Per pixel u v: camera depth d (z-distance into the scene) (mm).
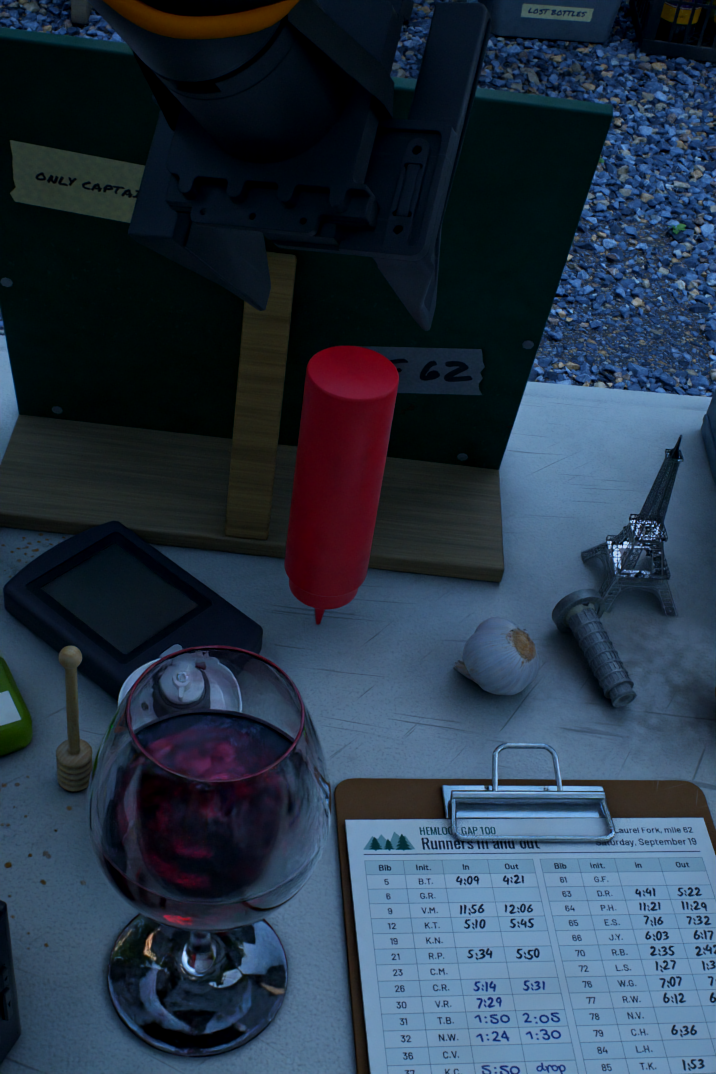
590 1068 693
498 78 3332
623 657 915
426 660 893
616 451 1078
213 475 982
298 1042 692
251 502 922
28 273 881
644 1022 714
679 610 954
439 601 934
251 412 889
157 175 524
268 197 484
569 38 3524
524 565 970
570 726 865
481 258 841
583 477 1049
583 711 876
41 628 856
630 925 756
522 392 946
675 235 2852
